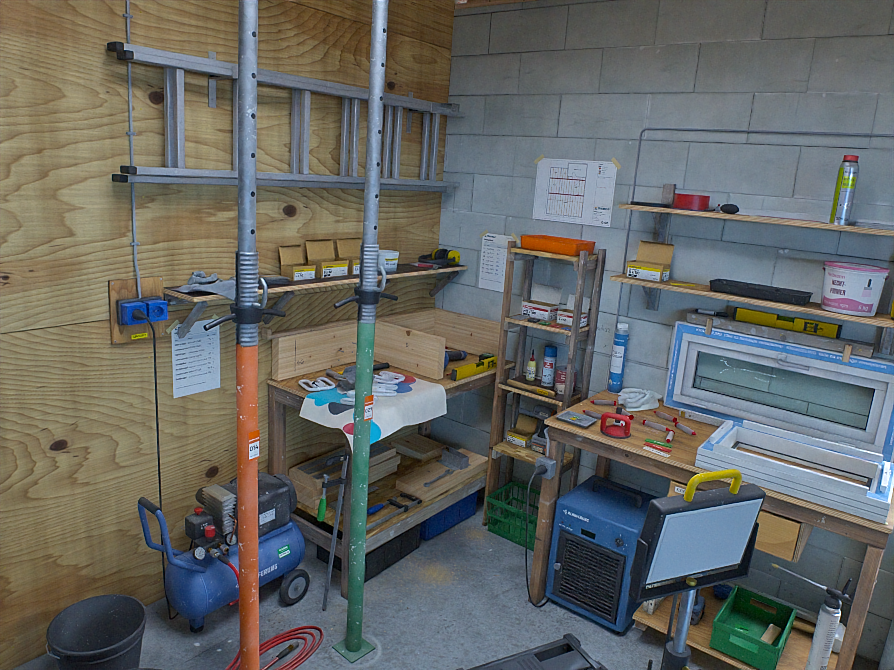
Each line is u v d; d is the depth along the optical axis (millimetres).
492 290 3518
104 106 2153
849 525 2050
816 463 2363
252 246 1772
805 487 2101
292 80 2549
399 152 3122
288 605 2738
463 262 3609
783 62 2513
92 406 2323
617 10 2884
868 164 2389
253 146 1712
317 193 2942
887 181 2359
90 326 2263
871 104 2355
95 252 2227
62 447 2266
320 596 2812
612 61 2933
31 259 2071
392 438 3715
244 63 1654
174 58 2226
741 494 1104
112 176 2193
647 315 3003
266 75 2454
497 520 3489
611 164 3005
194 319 2433
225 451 2822
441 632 2643
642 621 2590
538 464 2686
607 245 3076
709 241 2785
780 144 2563
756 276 2688
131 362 2408
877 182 2379
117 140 2209
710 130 2703
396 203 3360
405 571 3034
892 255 2383
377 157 2074
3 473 2127
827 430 2537
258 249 2753
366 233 2127
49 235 2100
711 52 2670
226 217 2602
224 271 2644
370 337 2206
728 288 2583
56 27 1992
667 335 2958
